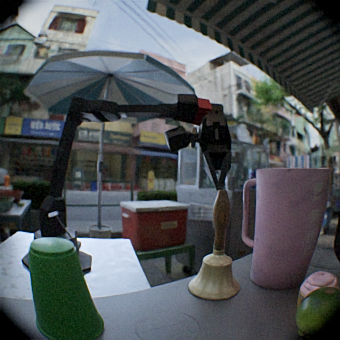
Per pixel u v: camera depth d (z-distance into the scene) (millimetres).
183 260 1652
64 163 464
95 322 147
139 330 162
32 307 152
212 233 1397
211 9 1489
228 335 149
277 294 220
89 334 132
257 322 164
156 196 3160
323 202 220
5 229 1194
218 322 177
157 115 479
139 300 229
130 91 2775
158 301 230
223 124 346
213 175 364
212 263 257
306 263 225
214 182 361
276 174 253
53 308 121
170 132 437
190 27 1547
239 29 1748
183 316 194
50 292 125
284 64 2286
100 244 652
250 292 241
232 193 1265
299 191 232
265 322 160
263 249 262
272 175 259
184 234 1424
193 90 2156
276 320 158
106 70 2207
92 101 423
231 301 223
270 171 262
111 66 2004
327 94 2725
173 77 2032
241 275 304
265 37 1825
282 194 245
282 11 1366
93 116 455
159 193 3218
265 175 272
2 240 1364
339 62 1949
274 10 1380
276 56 2142
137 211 1226
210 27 1703
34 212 2076
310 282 164
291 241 232
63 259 141
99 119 483
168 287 273
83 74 2163
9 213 1129
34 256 131
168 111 455
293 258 228
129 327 165
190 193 1641
